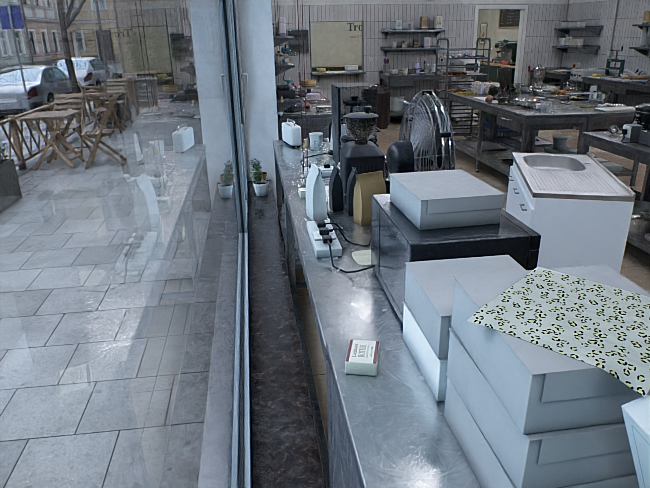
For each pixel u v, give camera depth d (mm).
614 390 736
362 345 1306
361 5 9773
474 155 6559
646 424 655
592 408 748
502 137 7702
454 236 1408
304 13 9686
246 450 1687
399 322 1537
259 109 4743
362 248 2068
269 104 4739
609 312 853
